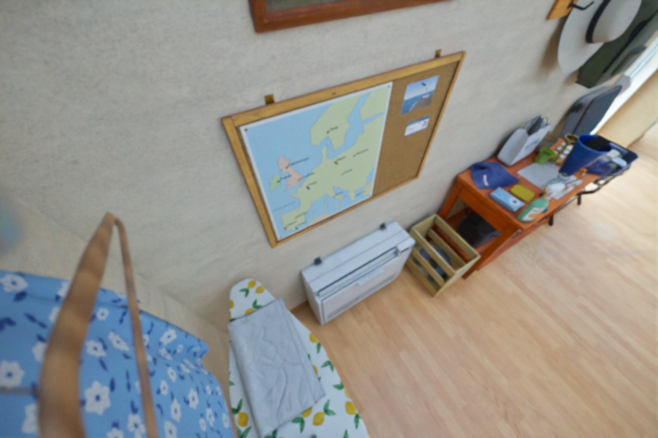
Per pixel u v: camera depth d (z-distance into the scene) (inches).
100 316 14.96
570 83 63.45
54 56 15.67
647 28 47.29
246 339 36.81
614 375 65.66
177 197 27.06
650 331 72.44
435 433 57.84
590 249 88.35
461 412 60.25
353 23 24.08
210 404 22.87
